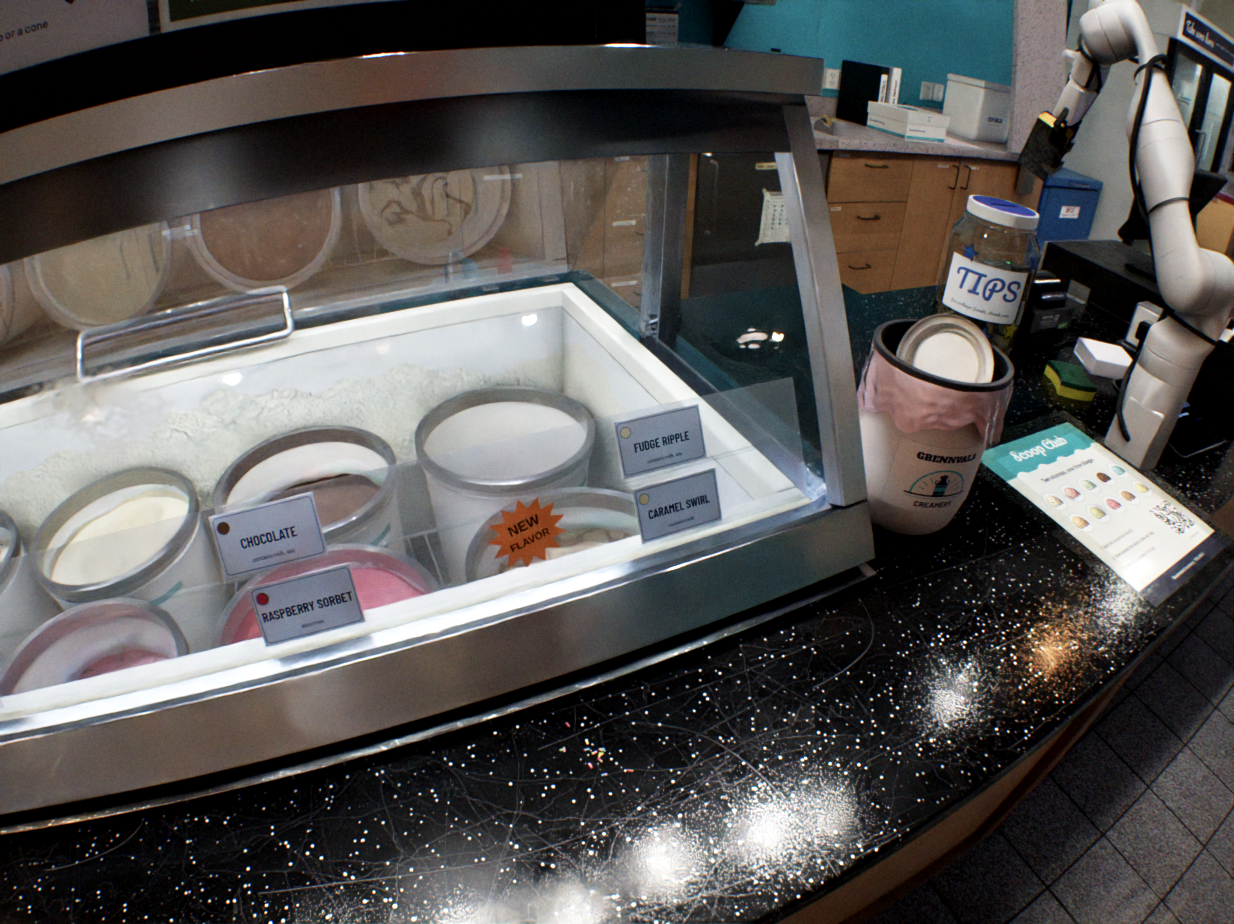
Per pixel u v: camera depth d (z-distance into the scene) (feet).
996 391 1.777
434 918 1.165
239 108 1.168
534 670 1.576
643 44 1.488
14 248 1.056
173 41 1.067
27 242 1.067
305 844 1.270
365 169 1.330
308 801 1.358
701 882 1.250
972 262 3.228
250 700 1.336
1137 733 4.153
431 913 1.173
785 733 1.557
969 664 1.707
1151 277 4.222
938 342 2.024
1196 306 2.212
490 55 1.327
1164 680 4.534
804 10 8.523
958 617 1.853
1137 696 4.445
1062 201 10.214
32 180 1.052
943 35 9.619
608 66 1.444
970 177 8.898
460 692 1.512
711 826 1.359
